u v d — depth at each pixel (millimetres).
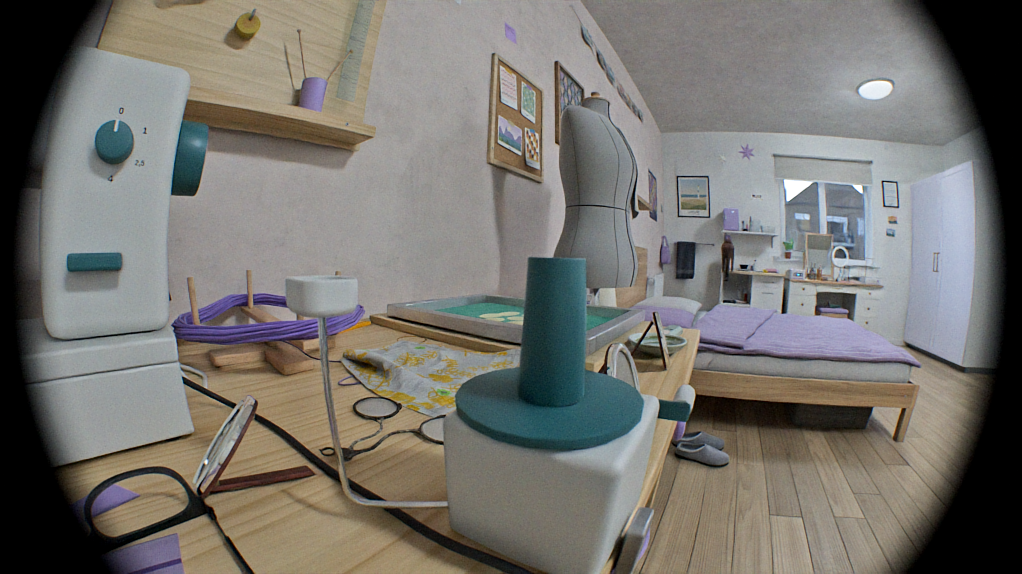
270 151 521
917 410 1089
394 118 767
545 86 1393
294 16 470
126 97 124
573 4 1667
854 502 688
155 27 261
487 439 134
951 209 1550
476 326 547
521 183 1268
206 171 418
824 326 1744
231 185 465
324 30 537
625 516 137
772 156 3311
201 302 431
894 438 931
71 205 104
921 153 2079
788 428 1378
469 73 977
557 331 146
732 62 2120
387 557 125
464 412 140
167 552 77
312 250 627
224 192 455
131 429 129
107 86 109
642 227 3046
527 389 152
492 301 888
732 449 1314
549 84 1424
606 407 145
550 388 147
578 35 1719
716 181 3807
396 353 484
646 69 2585
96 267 115
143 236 155
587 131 933
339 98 610
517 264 1275
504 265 1206
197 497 110
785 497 866
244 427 143
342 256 689
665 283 4257
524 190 1288
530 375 151
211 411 223
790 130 3072
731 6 1461
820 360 1241
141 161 145
